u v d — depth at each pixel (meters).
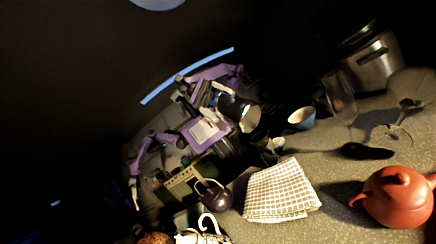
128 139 1.985
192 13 0.544
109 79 0.611
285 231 0.071
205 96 0.276
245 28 1.084
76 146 0.617
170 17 0.487
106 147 1.380
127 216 1.781
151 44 0.662
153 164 2.073
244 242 0.099
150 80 1.144
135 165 0.469
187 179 1.447
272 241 0.069
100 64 0.412
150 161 2.078
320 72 0.808
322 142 0.151
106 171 1.951
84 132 0.679
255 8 0.645
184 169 1.473
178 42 0.856
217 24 0.829
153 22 0.448
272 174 0.186
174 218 0.315
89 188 1.631
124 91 0.921
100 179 1.884
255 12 0.730
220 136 0.636
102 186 1.854
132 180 0.386
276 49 1.349
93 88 0.504
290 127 0.374
